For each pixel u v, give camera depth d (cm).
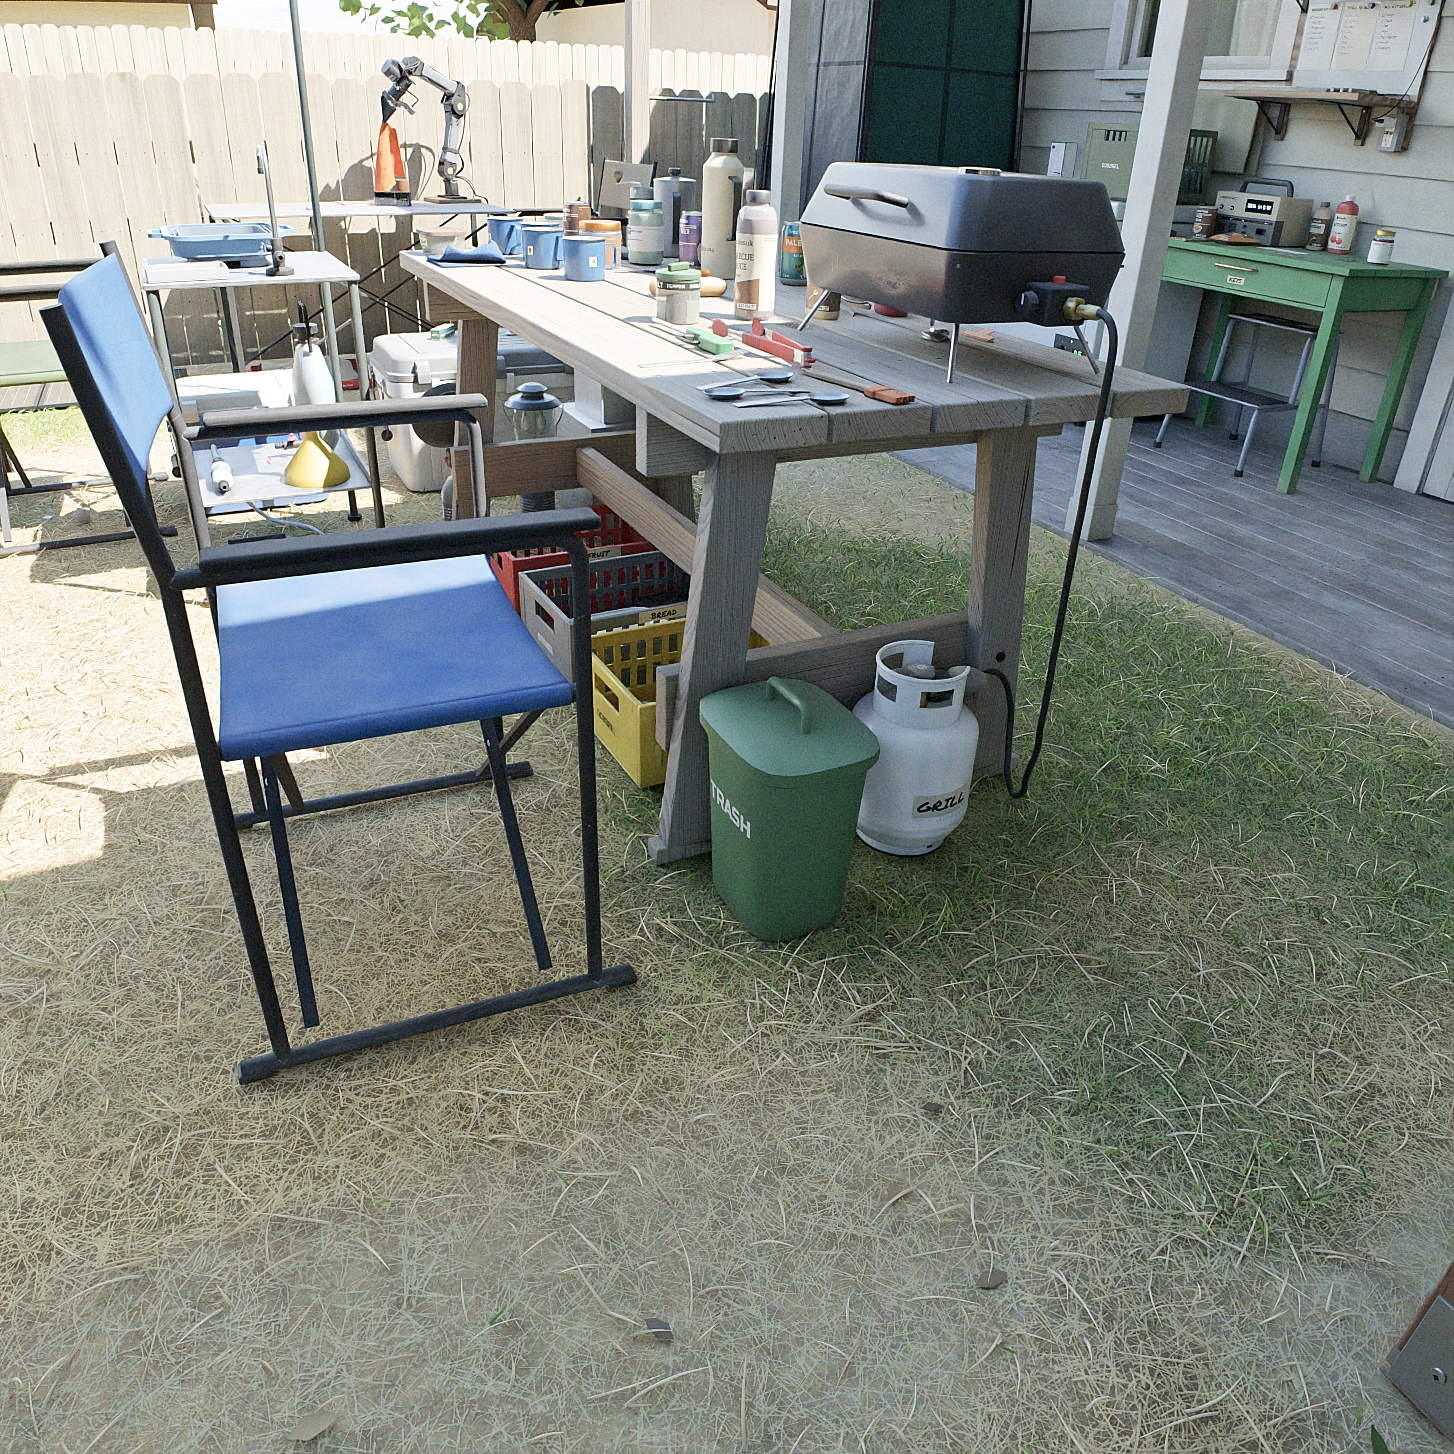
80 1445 90.3
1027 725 212.7
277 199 452.1
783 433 121.1
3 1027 132.9
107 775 184.5
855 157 458.7
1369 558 307.8
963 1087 132.0
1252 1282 109.0
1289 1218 115.8
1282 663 244.0
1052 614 261.0
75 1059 128.9
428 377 306.3
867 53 438.0
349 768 190.1
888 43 441.3
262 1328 101.1
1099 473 299.4
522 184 494.5
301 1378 97.2
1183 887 168.0
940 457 381.1
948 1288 107.8
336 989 140.8
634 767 185.3
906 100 455.7
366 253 478.0
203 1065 129.1
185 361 464.5
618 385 142.0
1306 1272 110.0
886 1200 117.3
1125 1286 108.3
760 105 526.7
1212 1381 99.7
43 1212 110.1
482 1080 129.7
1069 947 155.3
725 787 149.4
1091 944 156.0
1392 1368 99.5
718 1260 110.2
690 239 229.9
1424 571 300.4
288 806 174.3
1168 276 386.9
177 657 101.1
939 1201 117.3
